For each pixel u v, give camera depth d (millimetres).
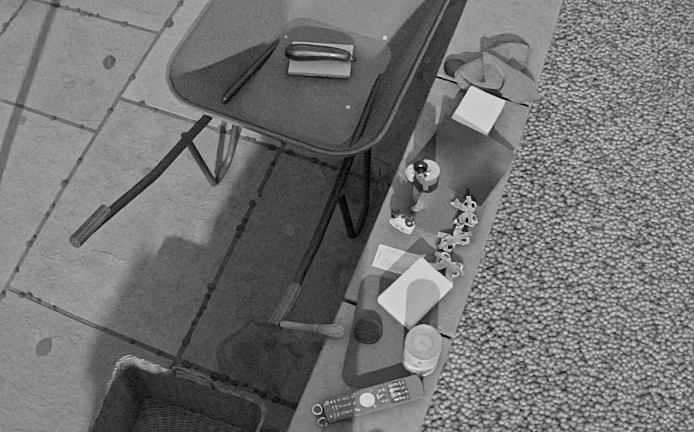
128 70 2872
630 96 2694
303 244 2547
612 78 2729
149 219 2590
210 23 2264
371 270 1891
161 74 2860
